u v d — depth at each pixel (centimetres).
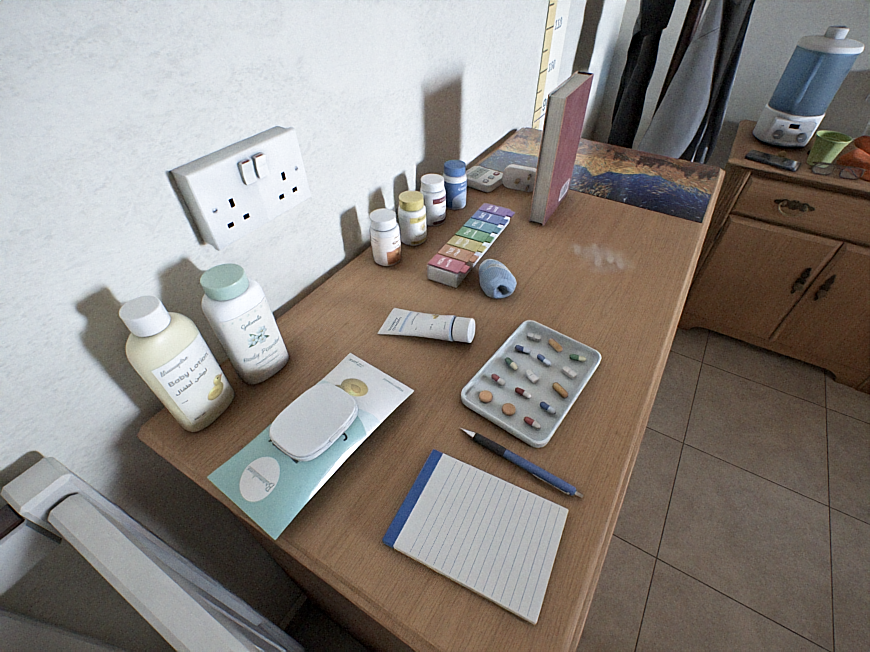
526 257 72.4
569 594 37.2
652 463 142.9
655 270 70.0
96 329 43.0
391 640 61.5
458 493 42.8
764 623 111.3
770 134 141.5
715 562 121.5
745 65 155.4
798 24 142.4
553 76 124.4
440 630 35.4
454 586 37.6
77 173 37.0
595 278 68.5
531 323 59.8
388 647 71.7
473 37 81.9
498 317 62.0
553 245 75.0
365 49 59.8
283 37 48.7
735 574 119.4
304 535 40.6
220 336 47.0
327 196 64.0
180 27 39.6
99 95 36.3
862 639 108.9
